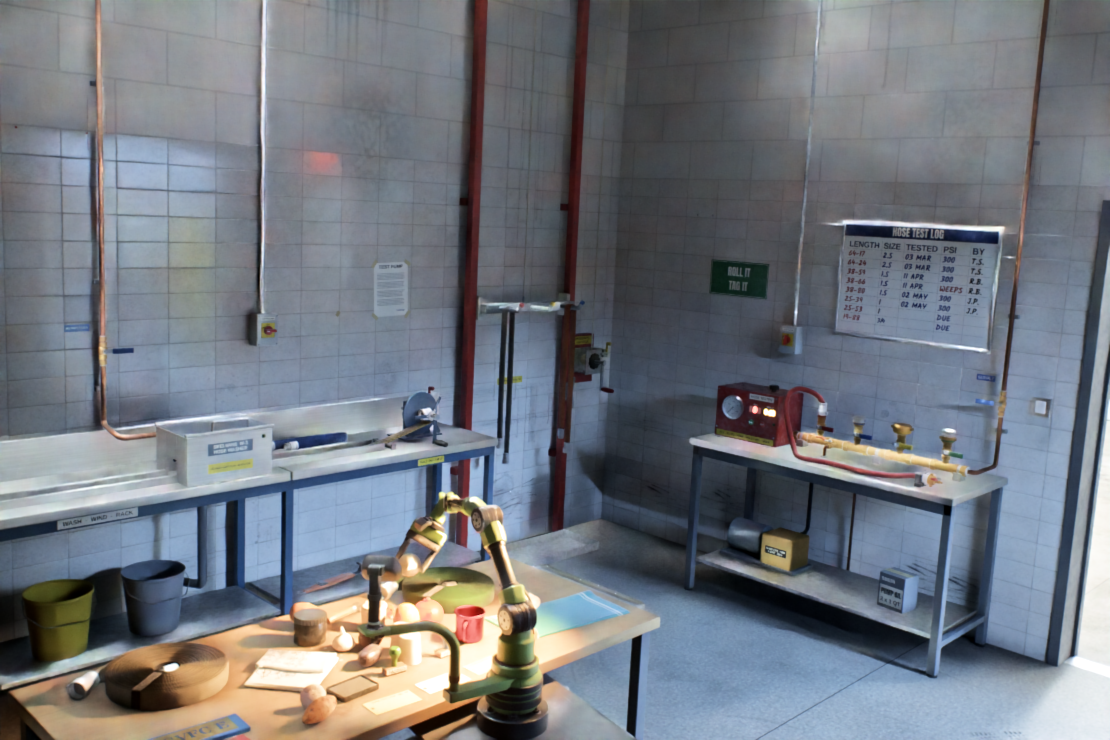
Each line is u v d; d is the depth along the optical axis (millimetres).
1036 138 4759
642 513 6585
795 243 5679
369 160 5173
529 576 3406
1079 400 4693
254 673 2595
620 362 6629
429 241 5511
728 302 6015
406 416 5154
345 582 4977
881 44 5254
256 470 4385
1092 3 4557
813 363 5650
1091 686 4650
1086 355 4659
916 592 4978
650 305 6426
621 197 6530
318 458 4696
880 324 5346
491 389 5977
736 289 5966
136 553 4577
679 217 6221
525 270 6044
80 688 2444
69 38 4095
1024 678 4699
